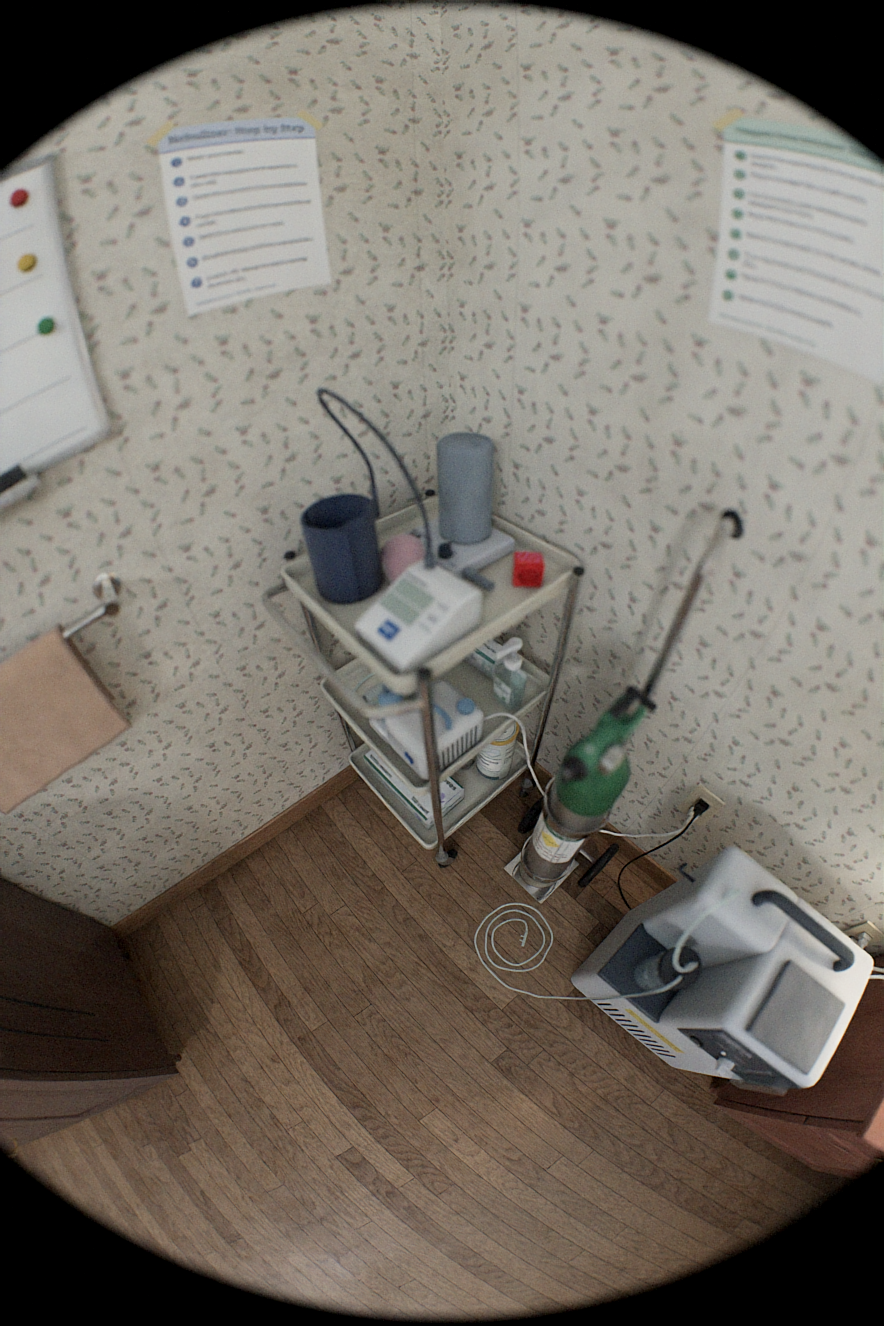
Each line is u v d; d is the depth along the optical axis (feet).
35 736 1.550
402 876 3.635
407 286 1.847
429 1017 2.798
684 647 2.193
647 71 0.528
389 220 1.518
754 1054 1.193
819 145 0.403
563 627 2.454
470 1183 1.787
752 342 1.135
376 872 3.658
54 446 1.213
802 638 1.606
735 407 1.348
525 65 0.734
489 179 1.345
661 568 2.067
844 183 0.456
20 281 0.708
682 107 0.599
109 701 1.801
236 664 2.590
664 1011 1.911
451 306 2.053
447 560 2.290
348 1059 2.532
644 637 2.386
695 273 1.112
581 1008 2.784
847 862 1.780
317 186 1.201
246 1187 1.594
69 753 1.729
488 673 3.135
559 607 2.819
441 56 0.830
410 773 2.658
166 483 1.704
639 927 2.319
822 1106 1.001
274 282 1.437
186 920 3.229
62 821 2.108
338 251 1.505
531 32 0.554
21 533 1.300
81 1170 1.208
